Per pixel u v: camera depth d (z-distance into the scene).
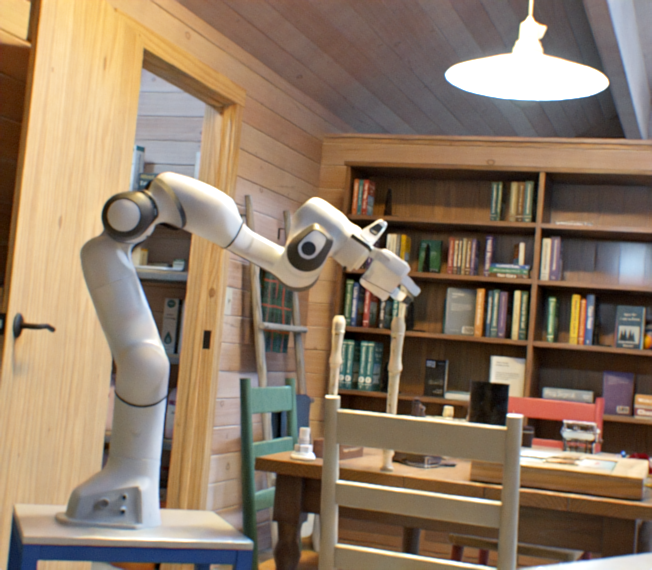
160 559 2.247
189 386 4.688
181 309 5.289
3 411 2.832
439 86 6.285
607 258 5.329
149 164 5.546
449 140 5.657
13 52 3.261
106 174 3.530
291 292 5.180
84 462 3.535
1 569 2.902
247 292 5.021
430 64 5.910
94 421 3.607
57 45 3.011
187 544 2.264
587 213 5.381
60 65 3.046
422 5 5.170
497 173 5.300
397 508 2.076
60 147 3.095
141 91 5.592
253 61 4.938
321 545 2.126
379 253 2.397
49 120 2.995
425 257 5.375
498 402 2.802
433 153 5.670
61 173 3.120
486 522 2.013
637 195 5.315
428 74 6.036
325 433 2.120
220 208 2.416
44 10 2.898
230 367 4.887
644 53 7.332
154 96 5.565
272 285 4.961
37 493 3.128
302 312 5.719
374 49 5.414
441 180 5.627
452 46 5.802
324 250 2.428
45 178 2.999
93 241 2.410
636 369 5.235
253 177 5.012
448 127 7.059
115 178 3.629
